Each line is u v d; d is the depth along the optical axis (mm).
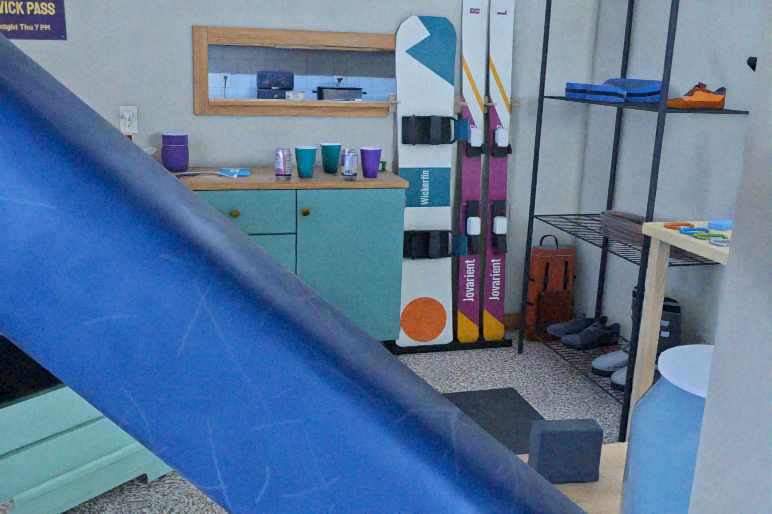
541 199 3754
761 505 484
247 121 3279
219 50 5718
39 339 181
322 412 176
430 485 178
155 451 187
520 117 3613
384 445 177
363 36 3308
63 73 3038
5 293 178
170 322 174
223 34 3152
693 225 2360
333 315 198
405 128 3399
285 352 176
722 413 517
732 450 509
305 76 5937
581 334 3275
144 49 3096
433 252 3404
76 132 180
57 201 171
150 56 3109
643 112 3259
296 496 182
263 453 180
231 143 3285
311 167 3067
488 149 3539
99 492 2229
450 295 3583
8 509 1925
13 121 171
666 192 3125
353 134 3418
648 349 2472
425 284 3541
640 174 3297
